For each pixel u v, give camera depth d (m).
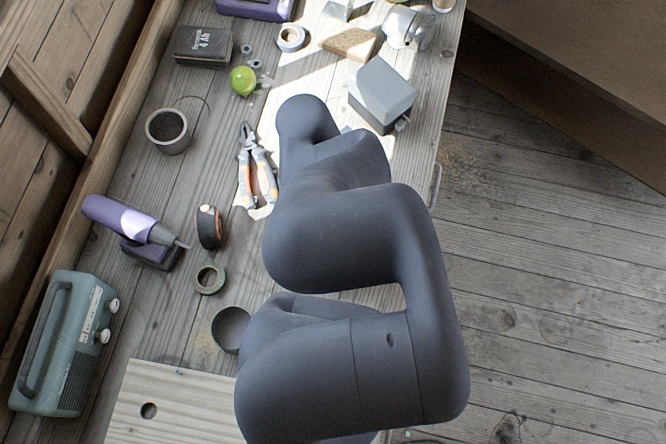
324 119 0.726
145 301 1.010
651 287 1.934
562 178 2.071
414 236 0.431
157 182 1.090
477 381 1.818
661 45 1.742
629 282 1.939
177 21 1.221
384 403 0.388
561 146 2.117
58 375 0.845
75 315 0.875
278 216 0.464
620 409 1.795
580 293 1.923
